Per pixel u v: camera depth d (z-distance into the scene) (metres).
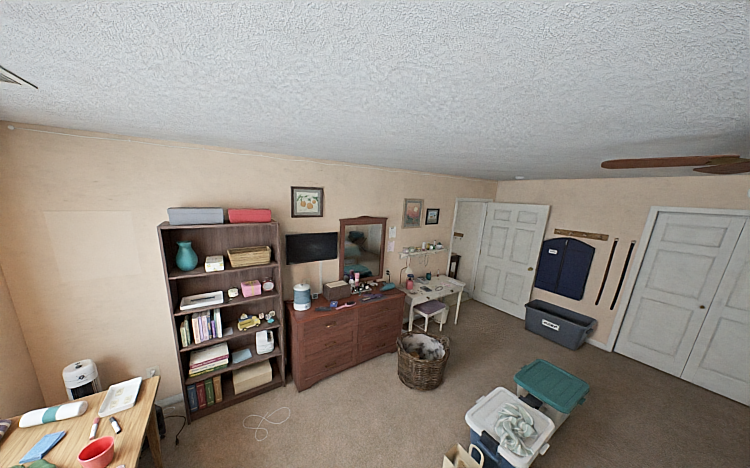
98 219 1.622
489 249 4.208
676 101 0.730
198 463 1.668
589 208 3.173
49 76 0.742
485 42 0.492
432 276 3.735
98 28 0.500
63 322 1.638
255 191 2.109
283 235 2.328
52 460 1.050
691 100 0.719
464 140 1.344
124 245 1.721
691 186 2.483
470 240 4.706
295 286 2.279
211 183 1.922
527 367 2.238
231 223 1.822
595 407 2.263
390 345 2.842
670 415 2.211
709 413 2.250
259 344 2.196
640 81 0.621
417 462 1.733
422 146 1.555
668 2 0.377
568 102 0.771
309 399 2.218
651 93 0.685
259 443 1.816
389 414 2.101
